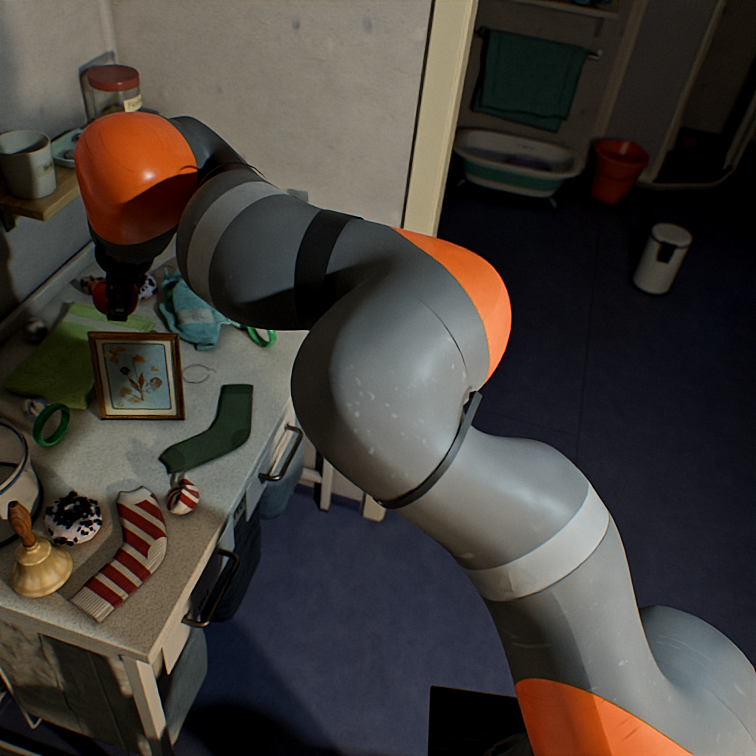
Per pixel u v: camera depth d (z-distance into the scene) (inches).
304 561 81.58
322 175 58.94
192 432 47.96
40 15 48.63
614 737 22.03
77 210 58.37
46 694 52.70
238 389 50.85
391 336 21.24
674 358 115.14
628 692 22.22
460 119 154.21
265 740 67.22
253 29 52.76
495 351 23.36
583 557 22.63
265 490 69.59
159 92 58.26
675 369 113.13
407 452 21.18
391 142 55.39
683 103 146.14
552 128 147.31
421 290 22.21
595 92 143.04
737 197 159.33
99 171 28.49
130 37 55.89
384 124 54.62
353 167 57.68
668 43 139.08
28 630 45.70
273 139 58.09
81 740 65.72
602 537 23.17
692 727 22.60
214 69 55.64
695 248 141.23
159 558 40.53
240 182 26.69
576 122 147.80
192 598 43.69
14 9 46.25
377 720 69.52
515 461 22.69
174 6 53.32
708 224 148.93
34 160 45.92
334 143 56.80
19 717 66.65
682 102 144.90
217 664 72.02
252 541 65.01
